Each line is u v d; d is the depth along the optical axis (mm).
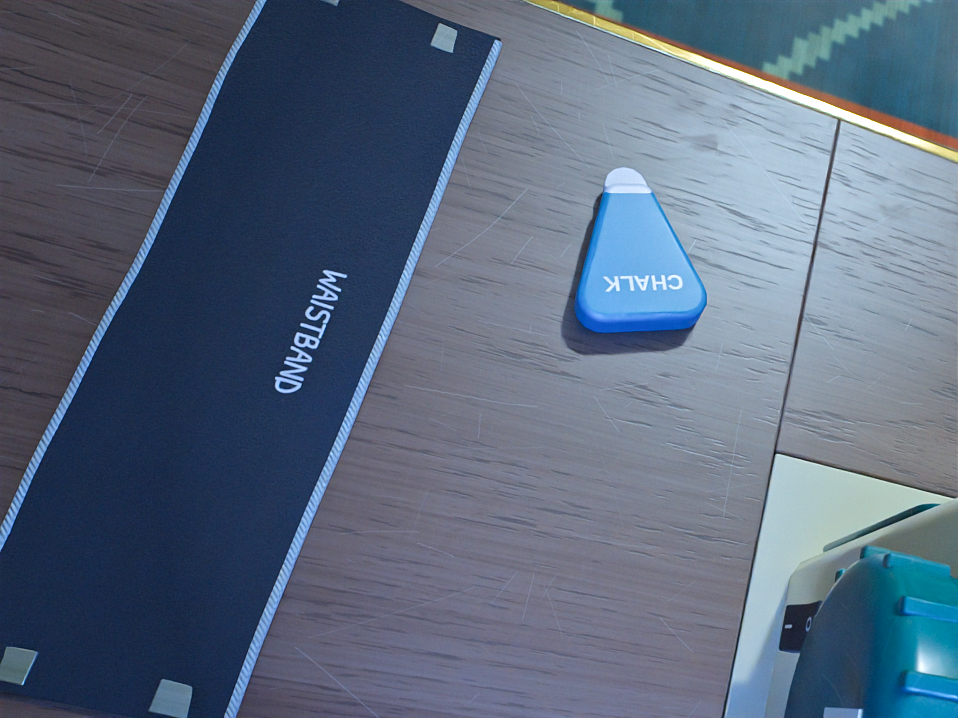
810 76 1286
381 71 360
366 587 331
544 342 366
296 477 327
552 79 386
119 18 336
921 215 434
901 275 425
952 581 215
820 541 390
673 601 366
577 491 361
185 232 328
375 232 349
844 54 1310
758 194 408
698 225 396
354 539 332
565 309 371
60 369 312
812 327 406
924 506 285
